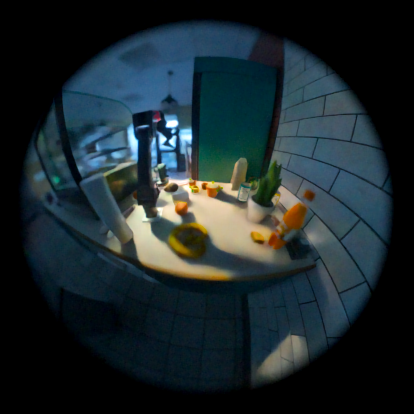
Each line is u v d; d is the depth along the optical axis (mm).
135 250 260
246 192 477
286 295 289
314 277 193
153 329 424
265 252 278
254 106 425
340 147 117
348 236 110
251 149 624
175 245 269
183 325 505
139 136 273
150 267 225
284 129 392
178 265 242
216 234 344
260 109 429
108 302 458
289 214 219
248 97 391
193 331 467
